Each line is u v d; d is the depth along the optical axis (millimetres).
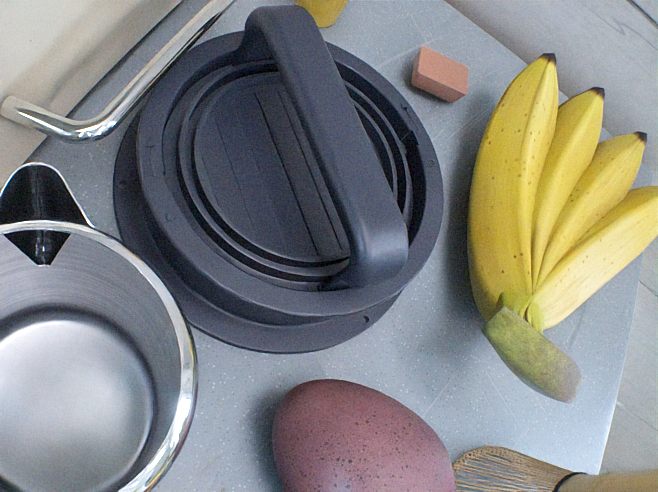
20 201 142
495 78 359
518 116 286
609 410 300
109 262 156
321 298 216
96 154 242
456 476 252
